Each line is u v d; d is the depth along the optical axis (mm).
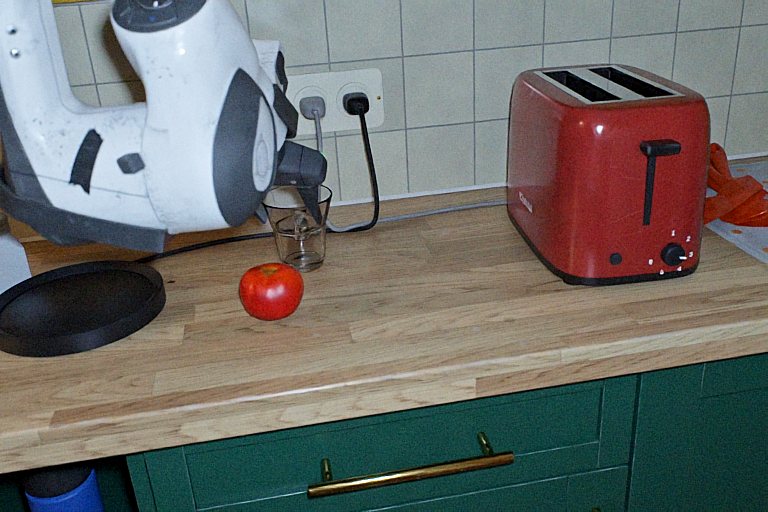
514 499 798
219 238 977
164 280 868
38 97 482
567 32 1027
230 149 490
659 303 750
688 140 727
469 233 944
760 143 1153
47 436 620
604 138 719
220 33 504
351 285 828
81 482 836
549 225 801
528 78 875
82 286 828
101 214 505
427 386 670
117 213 504
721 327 705
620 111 717
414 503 775
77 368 700
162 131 489
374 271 857
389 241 935
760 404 819
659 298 760
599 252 762
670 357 708
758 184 896
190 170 485
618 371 703
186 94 487
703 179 751
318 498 749
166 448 693
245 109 507
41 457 627
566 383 698
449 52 1009
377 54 992
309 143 1023
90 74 937
